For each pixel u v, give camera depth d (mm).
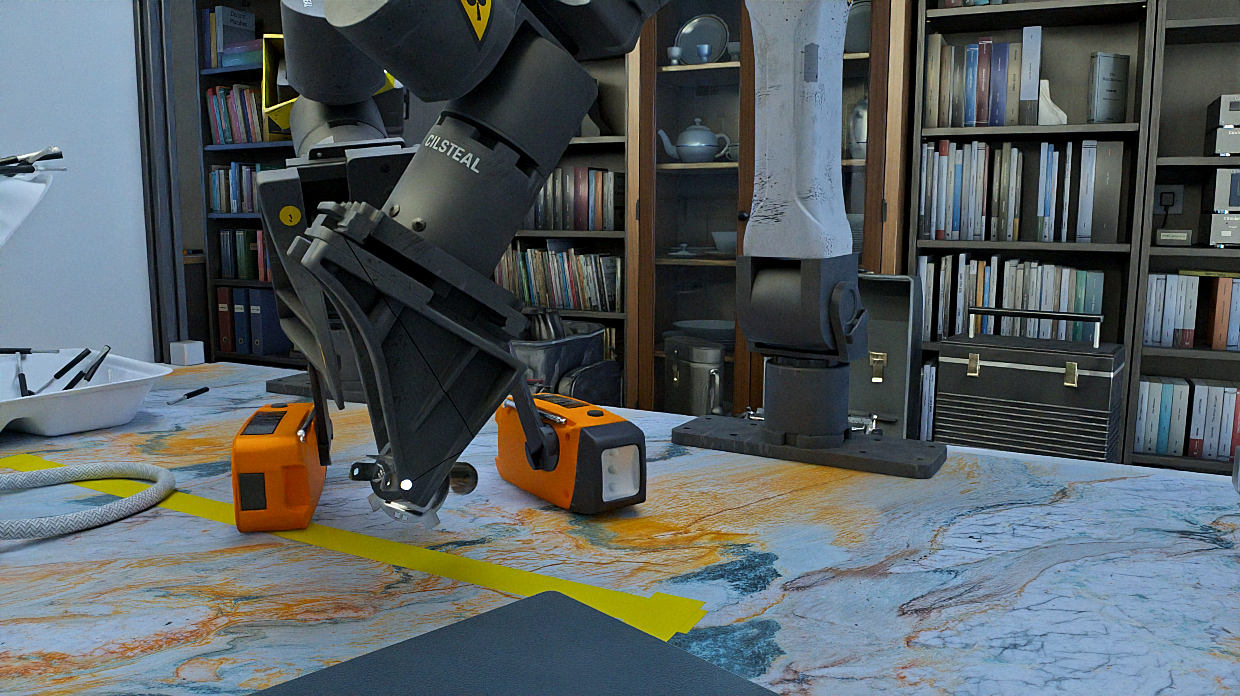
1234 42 2412
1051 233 2471
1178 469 2612
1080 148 2619
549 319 2353
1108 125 2353
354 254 350
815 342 629
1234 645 368
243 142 3750
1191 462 2368
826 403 652
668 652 361
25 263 941
